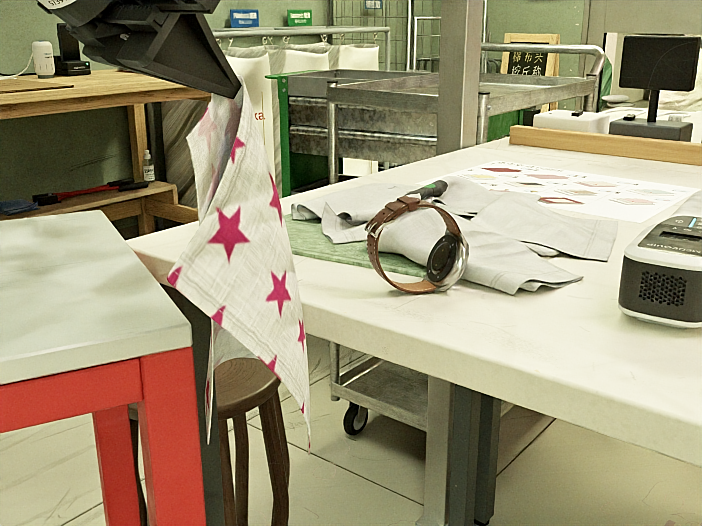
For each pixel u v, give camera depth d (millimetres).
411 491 1594
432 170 1062
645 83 1154
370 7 4199
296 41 3849
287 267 477
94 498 1571
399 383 1798
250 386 1106
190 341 456
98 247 598
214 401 803
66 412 434
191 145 393
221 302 431
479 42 1216
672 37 1114
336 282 624
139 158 3147
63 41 2700
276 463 1162
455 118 1230
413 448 1750
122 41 406
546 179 1002
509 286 590
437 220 655
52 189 2941
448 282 592
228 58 2962
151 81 2512
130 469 771
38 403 425
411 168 1075
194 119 3067
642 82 1156
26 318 460
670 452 426
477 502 1471
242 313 441
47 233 636
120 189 2919
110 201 2827
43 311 471
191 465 481
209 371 501
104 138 3078
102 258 572
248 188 445
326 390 2018
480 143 1347
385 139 2227
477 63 1224
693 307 510
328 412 1907
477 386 500
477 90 1242
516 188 951
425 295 596
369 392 1756
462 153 1188
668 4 3900
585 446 1758
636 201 886
